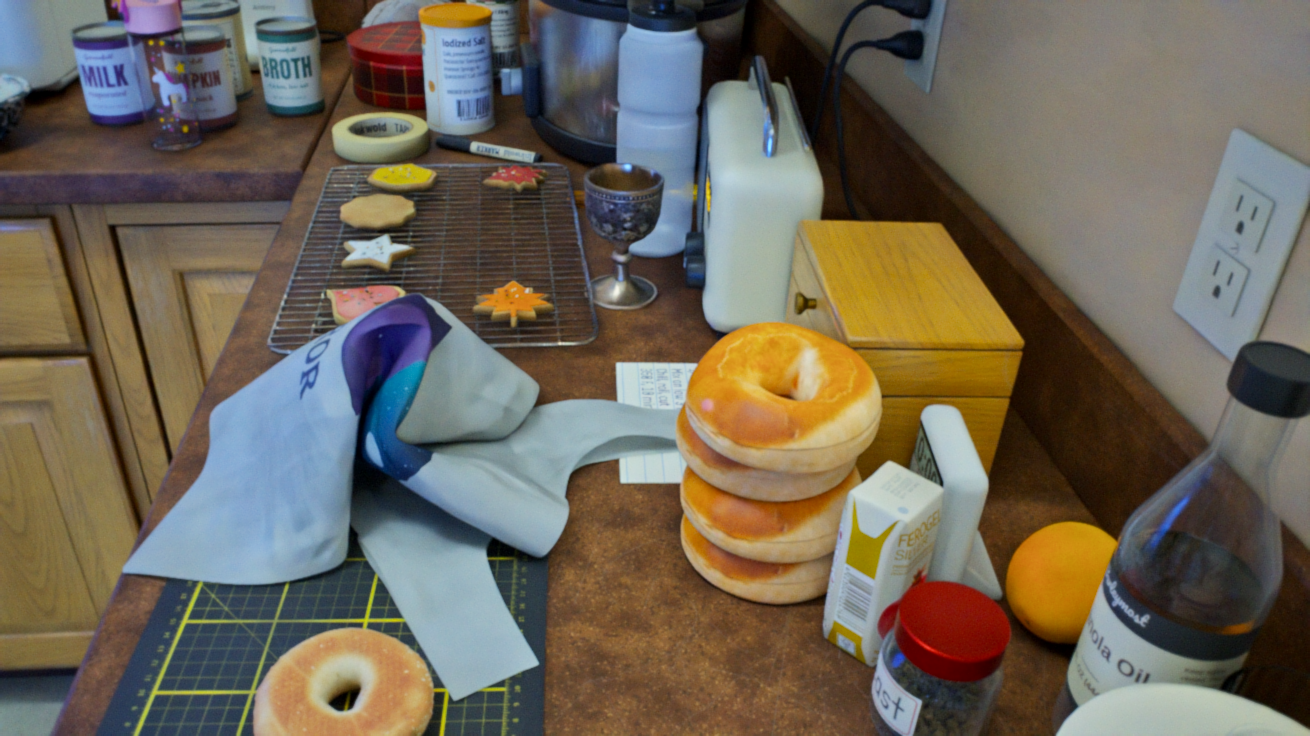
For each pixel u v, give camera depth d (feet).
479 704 1.706
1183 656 1.437
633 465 2.297
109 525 4.542
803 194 2.506
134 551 1.996
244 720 1.655
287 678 1.618
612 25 3.519
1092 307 2.309
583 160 3.897
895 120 3.501
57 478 4.401
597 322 2.854
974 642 1.563
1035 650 1.872
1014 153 2.658
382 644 1.694
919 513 1.668
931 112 3.191
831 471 1.851
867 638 1.778
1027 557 1.839
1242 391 1.304
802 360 1.891
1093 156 2.285
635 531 2.112
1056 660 1.853
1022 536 2.146
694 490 1.940
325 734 1.535
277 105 4.197
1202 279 1.890
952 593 1.653
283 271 3.040
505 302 2.748
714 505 1.890
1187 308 1.945
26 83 3.864
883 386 2.055
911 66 3.299
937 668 1.552
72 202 3.707
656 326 2.848
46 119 4.116
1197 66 1.914
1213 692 1.233
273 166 3.756
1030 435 2.468
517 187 3.480
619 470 2.285
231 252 4.013
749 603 1.948
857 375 1.812
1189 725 1.163
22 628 4.837
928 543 1.727
